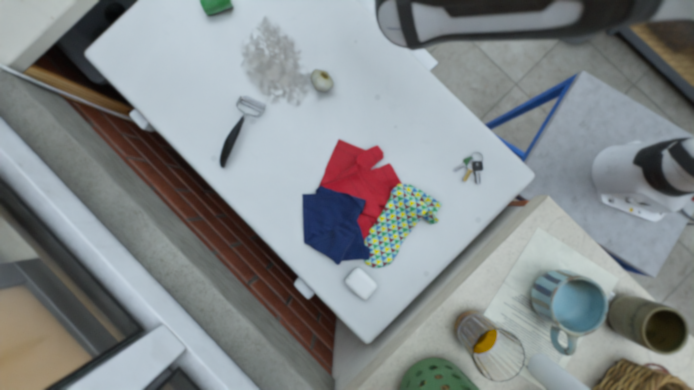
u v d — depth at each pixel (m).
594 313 0.453
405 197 0.534
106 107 0.754
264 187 0.567
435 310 0.498
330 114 0.572
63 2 0.532
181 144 0.571
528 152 0.715
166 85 0.576
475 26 0.281
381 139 0.570
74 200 0.504
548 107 1.426
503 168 0.566
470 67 1.436
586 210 0.685
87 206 0.520
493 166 0.566
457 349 0.495
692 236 1.399
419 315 0.527
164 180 0.732
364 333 0.556
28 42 0.530
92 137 0.585
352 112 0.572
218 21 0.580
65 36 0.789
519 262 0.499
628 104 0.694
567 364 0.493
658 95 1.426
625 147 0.651
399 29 0.324
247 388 0.481
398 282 0.559
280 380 0.506
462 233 0.562
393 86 0.573
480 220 0.562
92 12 0.871
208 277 0.522
